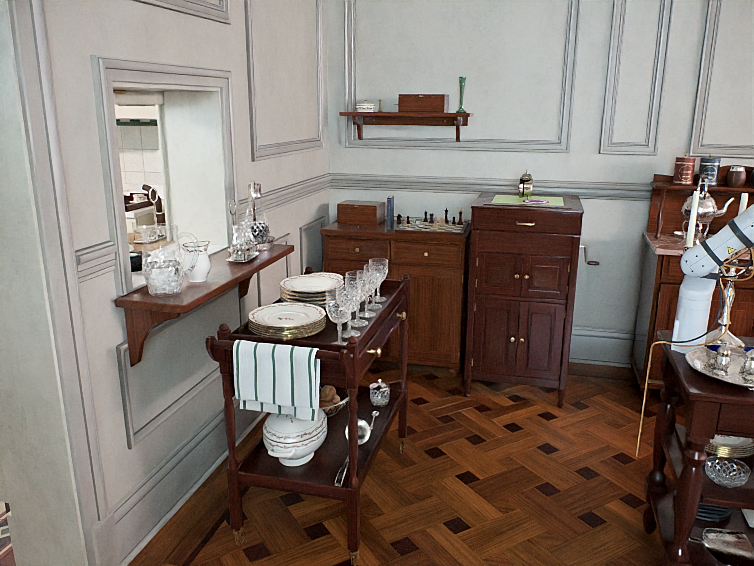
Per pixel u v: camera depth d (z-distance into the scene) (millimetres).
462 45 3544
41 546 1980
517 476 2648
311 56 3500
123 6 1936
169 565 2119
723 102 3298
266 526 2323
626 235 3597
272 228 3162
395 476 2645
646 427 3058
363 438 2384
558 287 3100
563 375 3200
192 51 2332
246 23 2714
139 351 2058
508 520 2365
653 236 3402
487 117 3614
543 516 2389
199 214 2709
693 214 1948
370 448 2340
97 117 1858
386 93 3719
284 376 1857
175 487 2407
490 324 3231
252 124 2828
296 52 3289
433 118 3645
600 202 3584
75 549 1945
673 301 3150
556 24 3397
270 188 3102
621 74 3384
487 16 3472
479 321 3240
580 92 3458
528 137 3588
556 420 3124
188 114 2599
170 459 2376
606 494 2526
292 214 3405
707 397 1665
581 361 3823
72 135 1769
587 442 2919
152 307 1952
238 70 2690
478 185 3712
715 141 3356
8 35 1529
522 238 3075
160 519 2320
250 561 2143
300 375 1850
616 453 2827
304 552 2189
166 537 2257
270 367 1869
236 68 2671
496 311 3205
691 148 3379
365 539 2257
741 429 1693
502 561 2150
